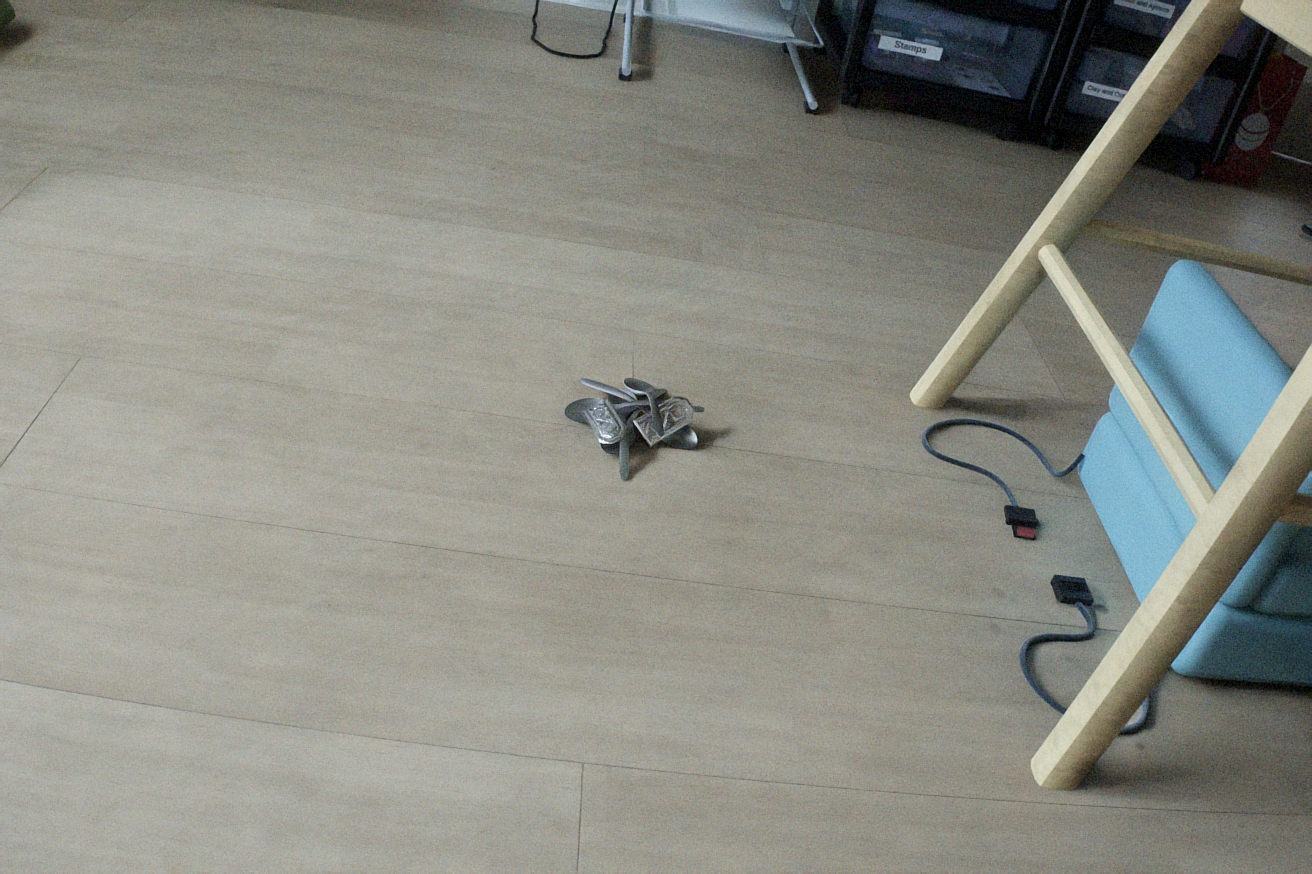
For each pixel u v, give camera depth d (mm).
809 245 1480
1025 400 1250
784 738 787
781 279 1381
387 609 816
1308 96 2343
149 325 1052
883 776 773
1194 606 715
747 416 1116
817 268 1427
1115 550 1022
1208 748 849
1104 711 755
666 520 961
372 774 697
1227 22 874
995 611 942
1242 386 852
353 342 1094
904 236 1569
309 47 1772
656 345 1195
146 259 1150
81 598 763
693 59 2080
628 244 1381
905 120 2020
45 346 993
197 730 696
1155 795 799
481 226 1349
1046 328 1415
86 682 706
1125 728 844
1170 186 2038
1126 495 1012
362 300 1161
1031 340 1378
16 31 1639
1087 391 1297
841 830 729
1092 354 1380
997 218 1702
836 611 906
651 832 702
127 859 611
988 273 1521
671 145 1686
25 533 801
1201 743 852
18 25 1662
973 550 1006
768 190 1611
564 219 1406
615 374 1134
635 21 2227
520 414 1047
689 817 717
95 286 1090
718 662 836
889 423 1155
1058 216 1020
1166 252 1051
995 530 1037
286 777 682
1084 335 1421
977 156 1933
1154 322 1001
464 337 1138
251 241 1220
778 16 1959
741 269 1383
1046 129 2051
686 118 1799
